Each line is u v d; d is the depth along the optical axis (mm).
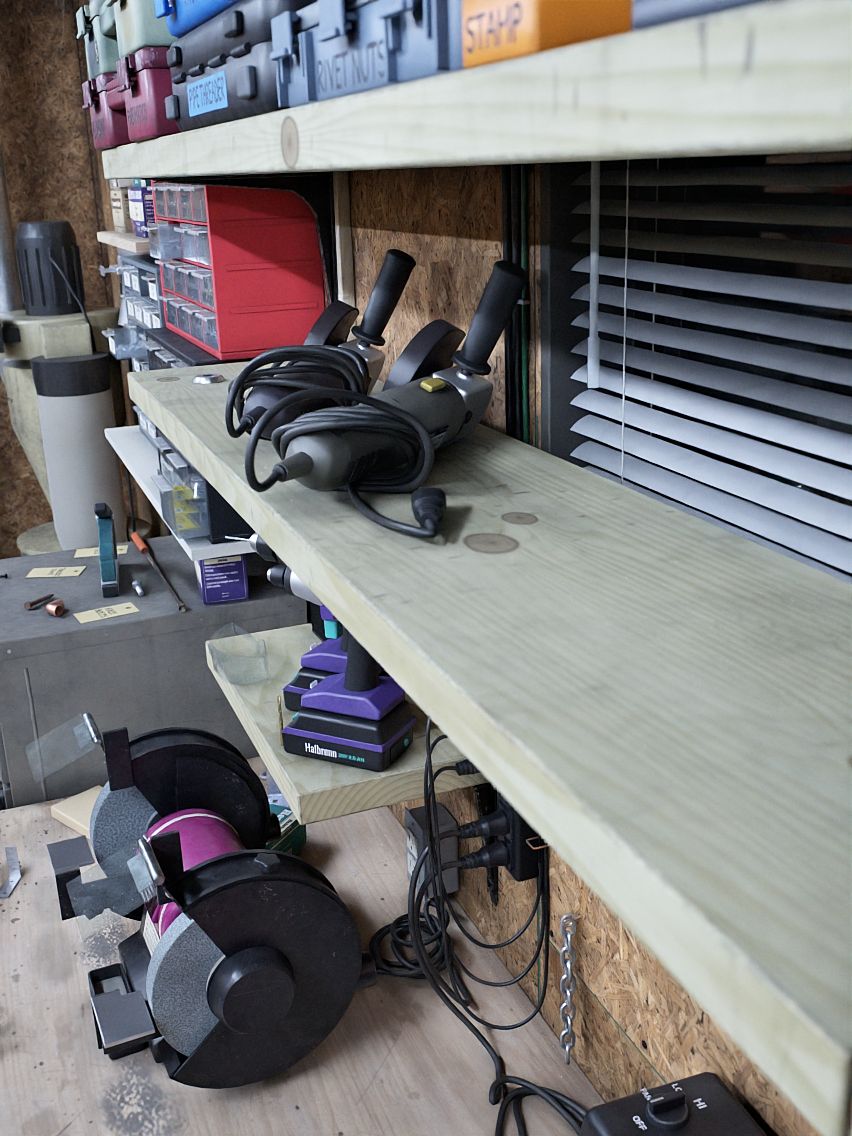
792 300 813
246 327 1729
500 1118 1221
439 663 644
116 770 1449
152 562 2123
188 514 1930
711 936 415
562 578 769
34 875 1698
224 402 1410
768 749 537
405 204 1405
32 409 3429
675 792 504
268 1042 1257
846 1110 361
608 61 393
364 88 646
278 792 1888
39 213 3884
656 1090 954
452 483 1011
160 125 1166
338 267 1618
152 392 1494
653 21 390
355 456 937
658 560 797
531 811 548
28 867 1718
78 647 1855
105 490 3332
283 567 1284
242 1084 1262
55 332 3250
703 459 969
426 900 1567
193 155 1028
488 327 1105
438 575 783
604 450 1114
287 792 1278
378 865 1692
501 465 1065
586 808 495
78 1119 1253
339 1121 1238
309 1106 1259
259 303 1726
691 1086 956
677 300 965
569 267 1100
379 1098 1267
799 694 591
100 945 1536
